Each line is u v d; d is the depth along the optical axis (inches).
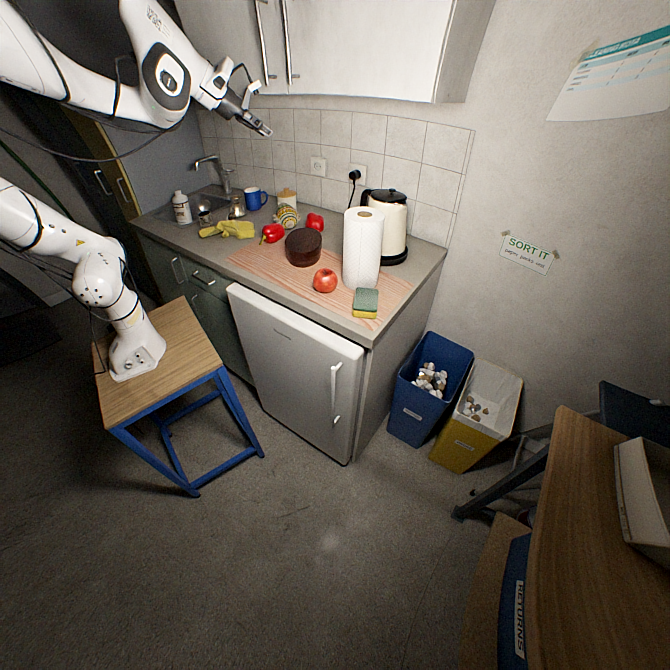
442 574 41.09
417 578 40.82
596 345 36.20
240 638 35.49
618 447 21.45
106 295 23.55
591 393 40.70
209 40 30.03
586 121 24.79
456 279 45.60
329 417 43.65
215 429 59.67
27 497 47.40
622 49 22.51
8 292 80.41
